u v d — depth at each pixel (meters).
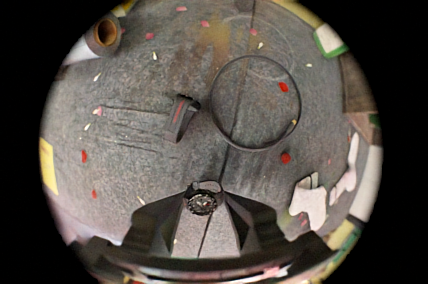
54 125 0.104
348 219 0.303
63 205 0.130
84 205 0.137
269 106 0.143
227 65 0.124
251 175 0.156
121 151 0.133
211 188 0.149
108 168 0.134
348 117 0.158
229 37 0.121
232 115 0.141
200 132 0.140
